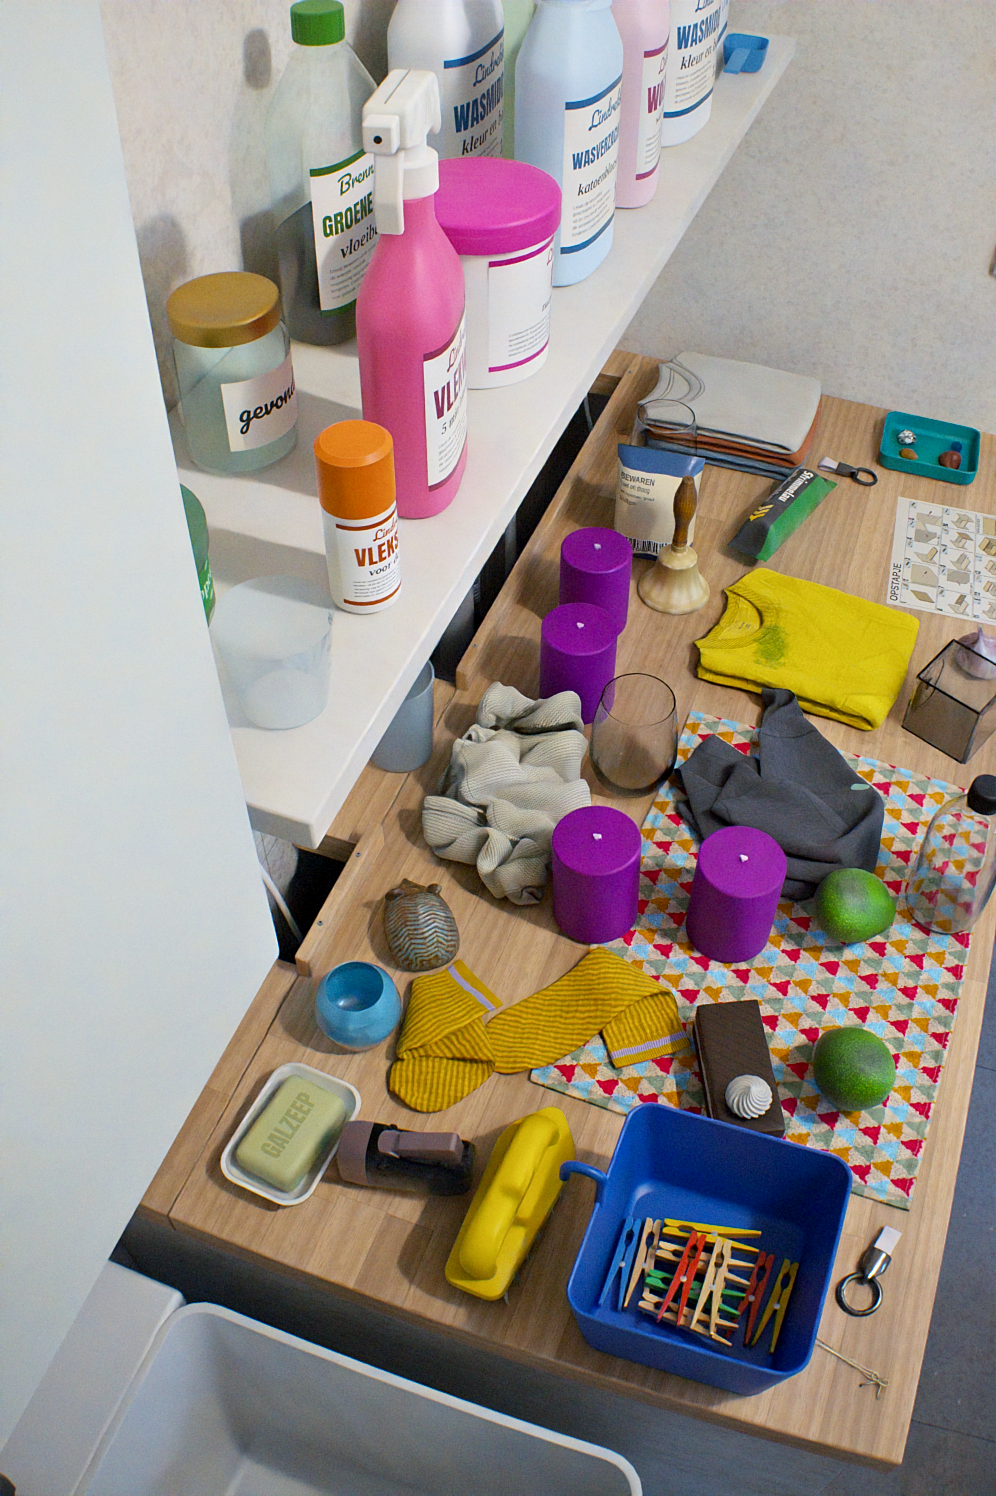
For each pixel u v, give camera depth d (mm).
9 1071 371
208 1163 996
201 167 827
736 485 1659
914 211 1602
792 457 1640
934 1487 1589
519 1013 1105
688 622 1472
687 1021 1104
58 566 341
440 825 1210
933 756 1338
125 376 349
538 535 1526
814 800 1236
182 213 821
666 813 1270
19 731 341
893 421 1761
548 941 1165
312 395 888
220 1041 525
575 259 991
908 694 1402
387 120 611
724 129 1257
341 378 904
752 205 1671
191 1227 961
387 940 1142
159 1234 1021
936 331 1702
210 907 487
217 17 791
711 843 1117
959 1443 1633
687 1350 807
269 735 665
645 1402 901
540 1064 1065
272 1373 1002
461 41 936
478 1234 886
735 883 1087
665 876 1215
